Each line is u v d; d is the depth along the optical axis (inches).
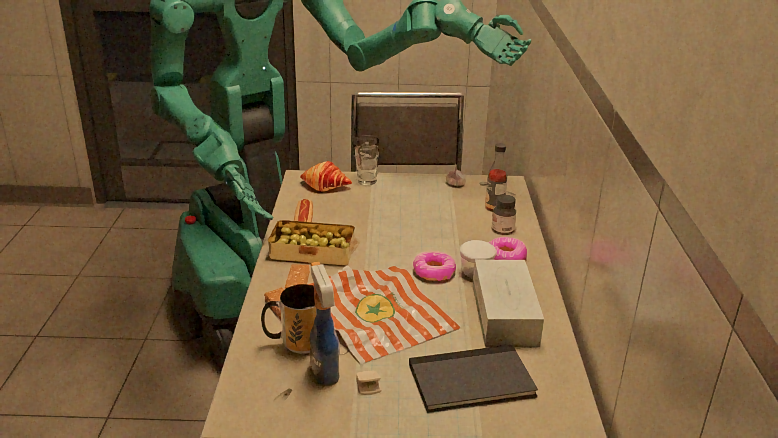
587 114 62.89
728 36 36.35
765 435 31.76
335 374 56.82
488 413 54.84
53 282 120.27
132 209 142.03
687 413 40.14
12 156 138.03
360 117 100.93
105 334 108.95
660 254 44.86
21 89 131.75
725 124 36.44
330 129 134.36
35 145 136.88
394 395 56.21
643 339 47.47
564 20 72.54
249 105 95.24
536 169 84.94
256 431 52.81
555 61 76.20
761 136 32.81
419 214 80.95
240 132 93.40
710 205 37.94
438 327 63.14
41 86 131.42
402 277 68.50
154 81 86.49
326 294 53.38
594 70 61.01
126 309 114.36
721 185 36.72
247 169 95.88
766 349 31.88
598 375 57.49
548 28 80.20
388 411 54.72
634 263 49.64
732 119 35.70
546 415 54.78
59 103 132.88
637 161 49.58
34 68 129.87
